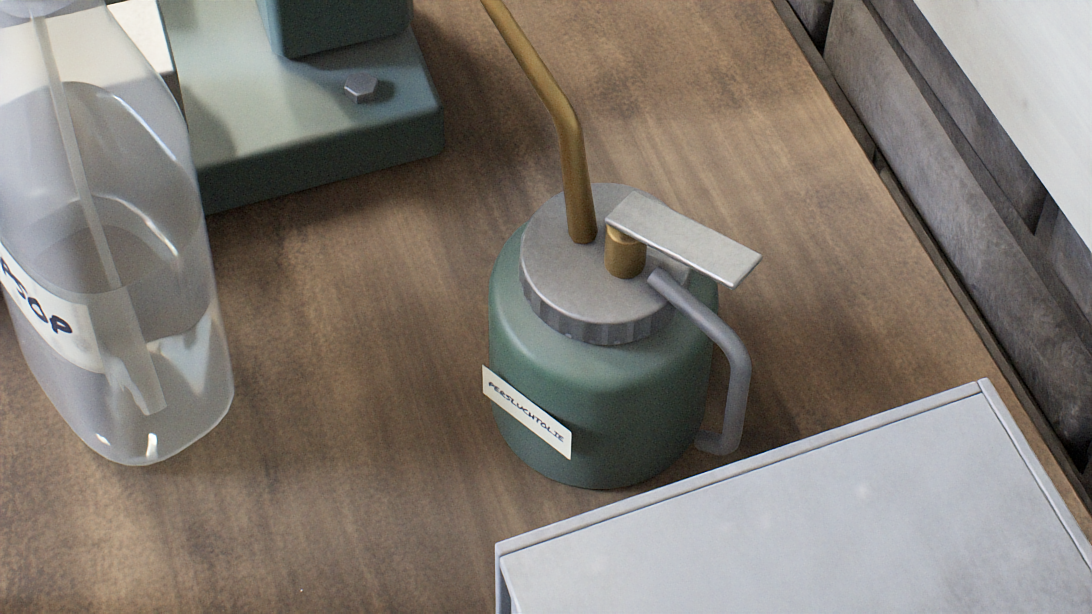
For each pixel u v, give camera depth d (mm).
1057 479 603
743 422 568
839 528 447
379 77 686
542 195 685
